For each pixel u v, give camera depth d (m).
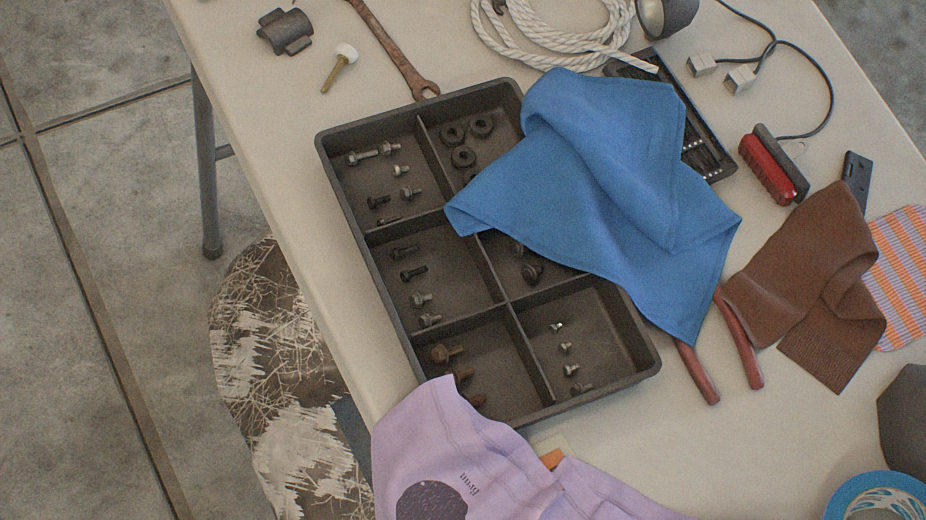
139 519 1.905
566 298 1.298
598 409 1.253
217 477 1.946
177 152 2.181
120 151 2.170
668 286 1.303
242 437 1.978
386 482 1.217
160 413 1.980
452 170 1.348
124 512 1.906
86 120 2.188
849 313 1.318
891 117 1.446
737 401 1.272
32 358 1.994
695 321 1.295
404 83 1.391
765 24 1.483
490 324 1.276
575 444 1.234
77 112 2.192
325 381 1.898
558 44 1.427
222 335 1.976
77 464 1.930
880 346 1.314
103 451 1.943
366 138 1.336
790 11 1.496
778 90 1.444
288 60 1.388
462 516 1.178
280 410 1.898
